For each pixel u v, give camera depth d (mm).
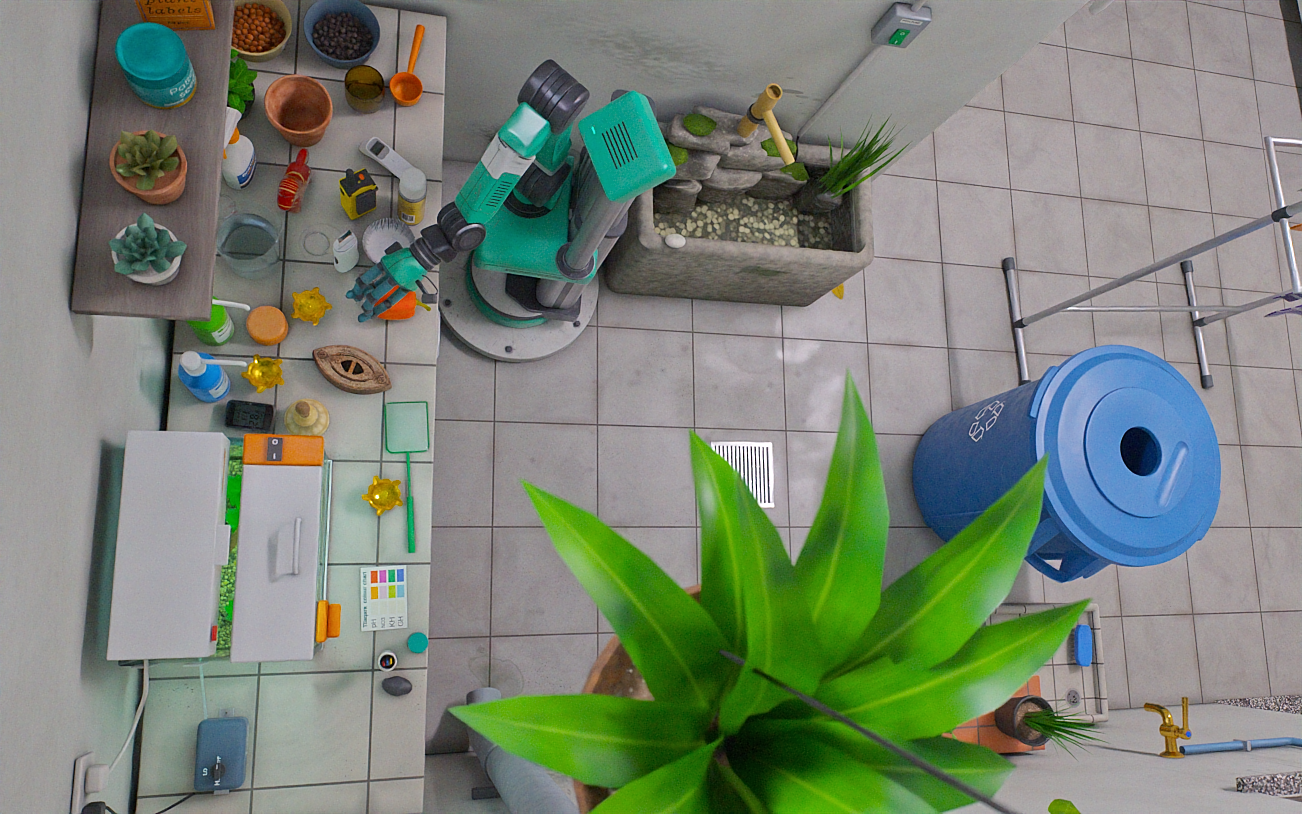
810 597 516
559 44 2282
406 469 1939
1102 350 2583
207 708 1762
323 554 1866
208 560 1454
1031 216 3485
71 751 1378
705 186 2719
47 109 1187
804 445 3061
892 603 528
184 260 1342
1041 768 2241
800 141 2805
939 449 3001
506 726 465
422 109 2082
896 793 499
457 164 2893
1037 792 1989
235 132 1782
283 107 1965
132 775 1731
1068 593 3249
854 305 3205
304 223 1967
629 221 2666
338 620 1648
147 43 1298
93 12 1349
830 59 2369
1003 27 2245
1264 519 3550
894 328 3234
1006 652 517
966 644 521
